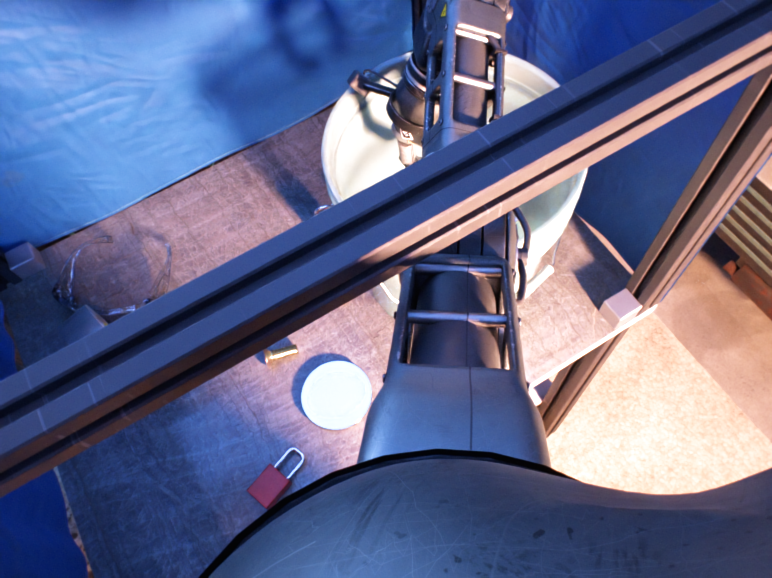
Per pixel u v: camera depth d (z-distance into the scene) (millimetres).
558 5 787
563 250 971
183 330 326
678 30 399
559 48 831
